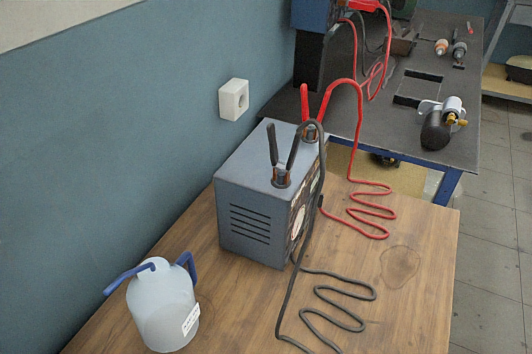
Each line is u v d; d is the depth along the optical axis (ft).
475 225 6.590
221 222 2.554
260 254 2.591
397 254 2.786
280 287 2.544
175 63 2.420
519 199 7.142
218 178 2.283
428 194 7.176
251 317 2.372
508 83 9.665
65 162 1.847
